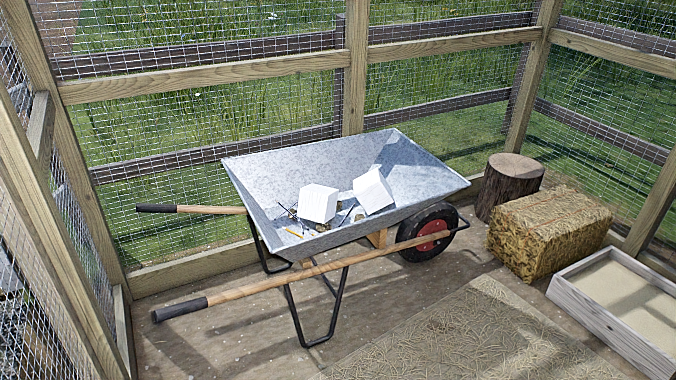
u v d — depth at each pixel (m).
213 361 1.703
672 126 3.705
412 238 2.030
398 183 1.844
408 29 2.645
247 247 2.104
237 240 2.326
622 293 1.945
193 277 2.047
